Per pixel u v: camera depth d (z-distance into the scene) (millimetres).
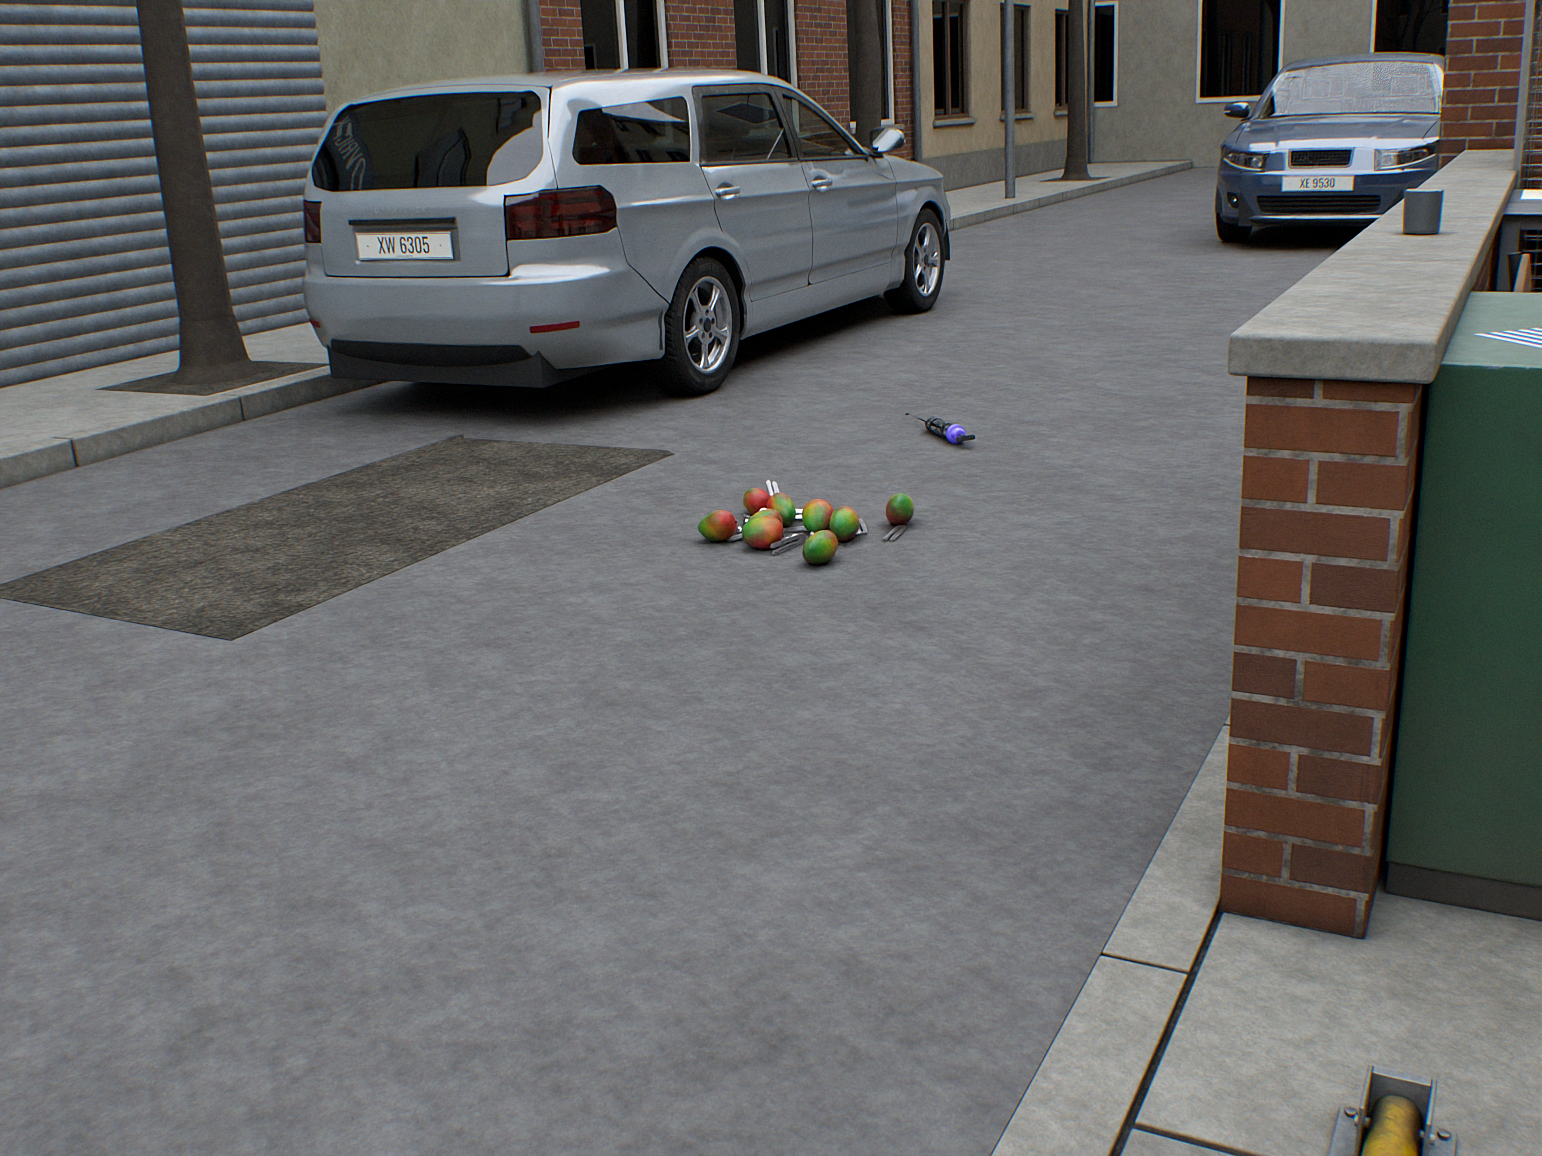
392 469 5551
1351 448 1977
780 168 7087
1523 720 2117
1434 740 2188
